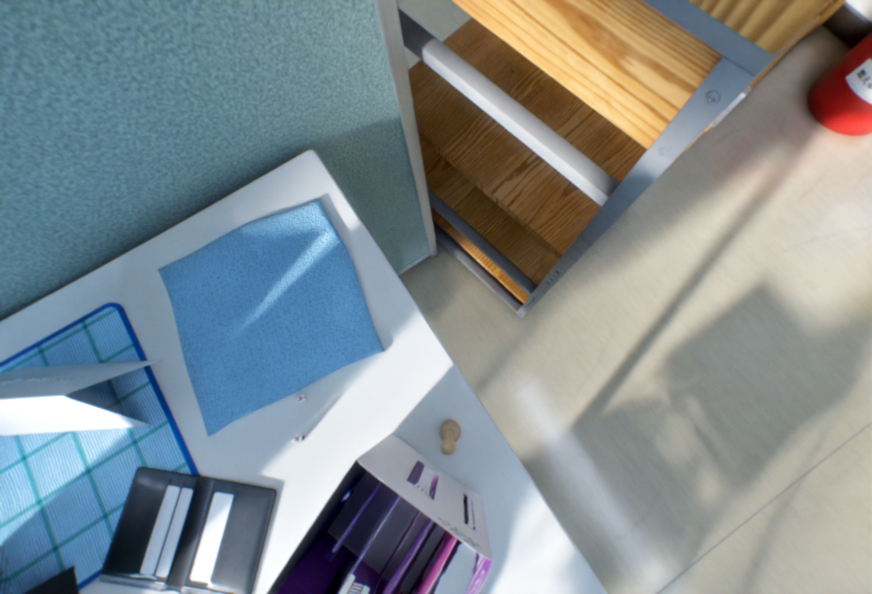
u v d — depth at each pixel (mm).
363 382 418
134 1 287
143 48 313
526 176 723
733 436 1043
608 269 1165
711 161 1245
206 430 405
